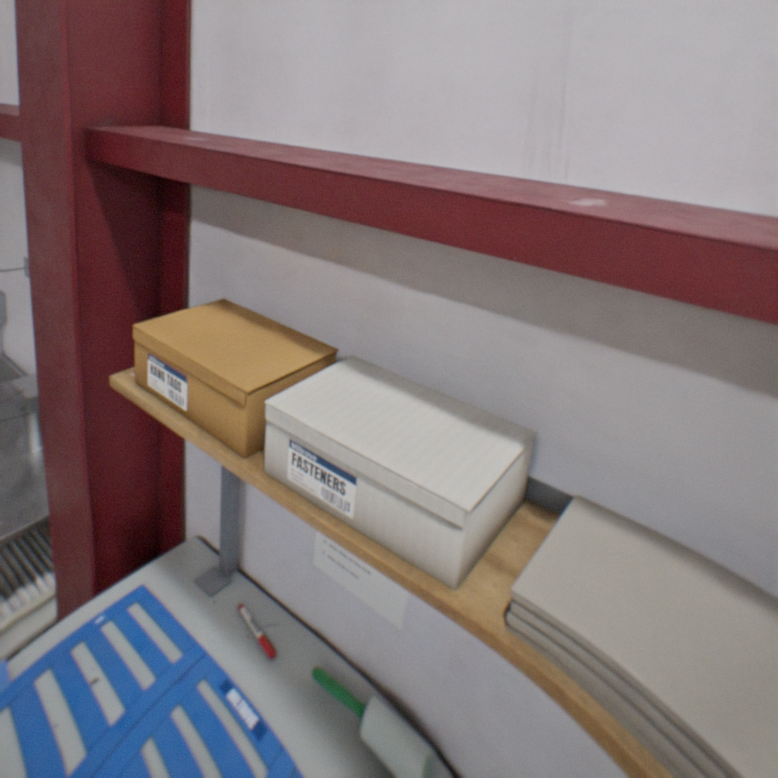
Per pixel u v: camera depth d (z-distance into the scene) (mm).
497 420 766
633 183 703
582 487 784
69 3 1109
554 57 747
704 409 676
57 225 1123
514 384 836
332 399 795
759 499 653
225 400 843
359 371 878
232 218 1211
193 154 949
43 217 1161
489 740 935
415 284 928
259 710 1004
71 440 1221
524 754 897
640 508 736
